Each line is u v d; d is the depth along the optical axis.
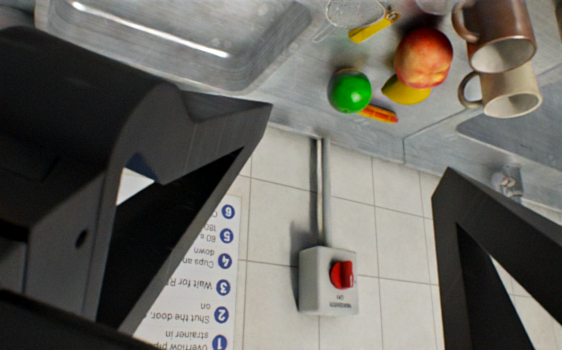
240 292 0.748
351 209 0.934
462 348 0.087
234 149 0.099
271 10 0.659
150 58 0.693
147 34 0.699
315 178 0.909
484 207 0.095
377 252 0.936
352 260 0.813
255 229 0.800
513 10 0.575
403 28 0.690
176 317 0.679
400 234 0.987
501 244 0.085
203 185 0.096
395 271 0.946
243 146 0.107
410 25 0.684
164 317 0.670
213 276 0.730
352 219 0.927
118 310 0.074
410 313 0.932
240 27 0.695
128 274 0.079
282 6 0.649
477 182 0.107
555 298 0.068
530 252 0.077
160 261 0.082
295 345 0.771
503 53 0.635
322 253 0.783
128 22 0.685
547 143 1.225
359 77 0.759
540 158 1.184
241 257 0.768
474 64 0.625
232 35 0.714
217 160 0.102
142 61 0.686
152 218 0.088
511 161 1.158
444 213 0.112
